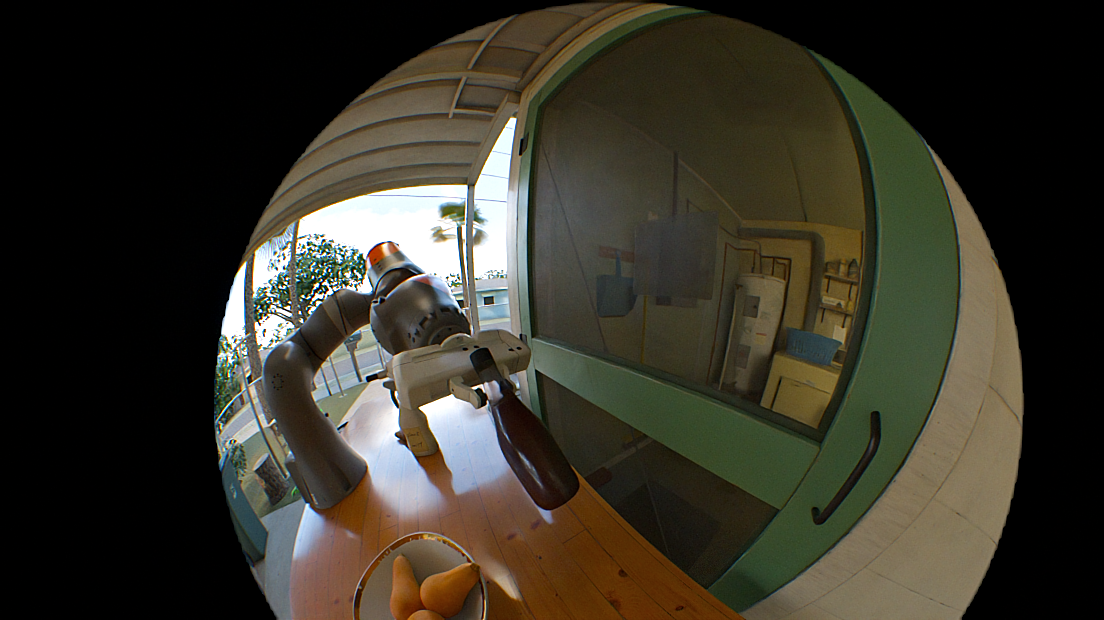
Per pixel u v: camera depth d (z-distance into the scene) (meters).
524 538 0.346
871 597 0.129
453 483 0.437
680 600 0.257
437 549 0.246
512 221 0.566
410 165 0.555
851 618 0.147
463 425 0.665
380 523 0.282
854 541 0.150
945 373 0.061
